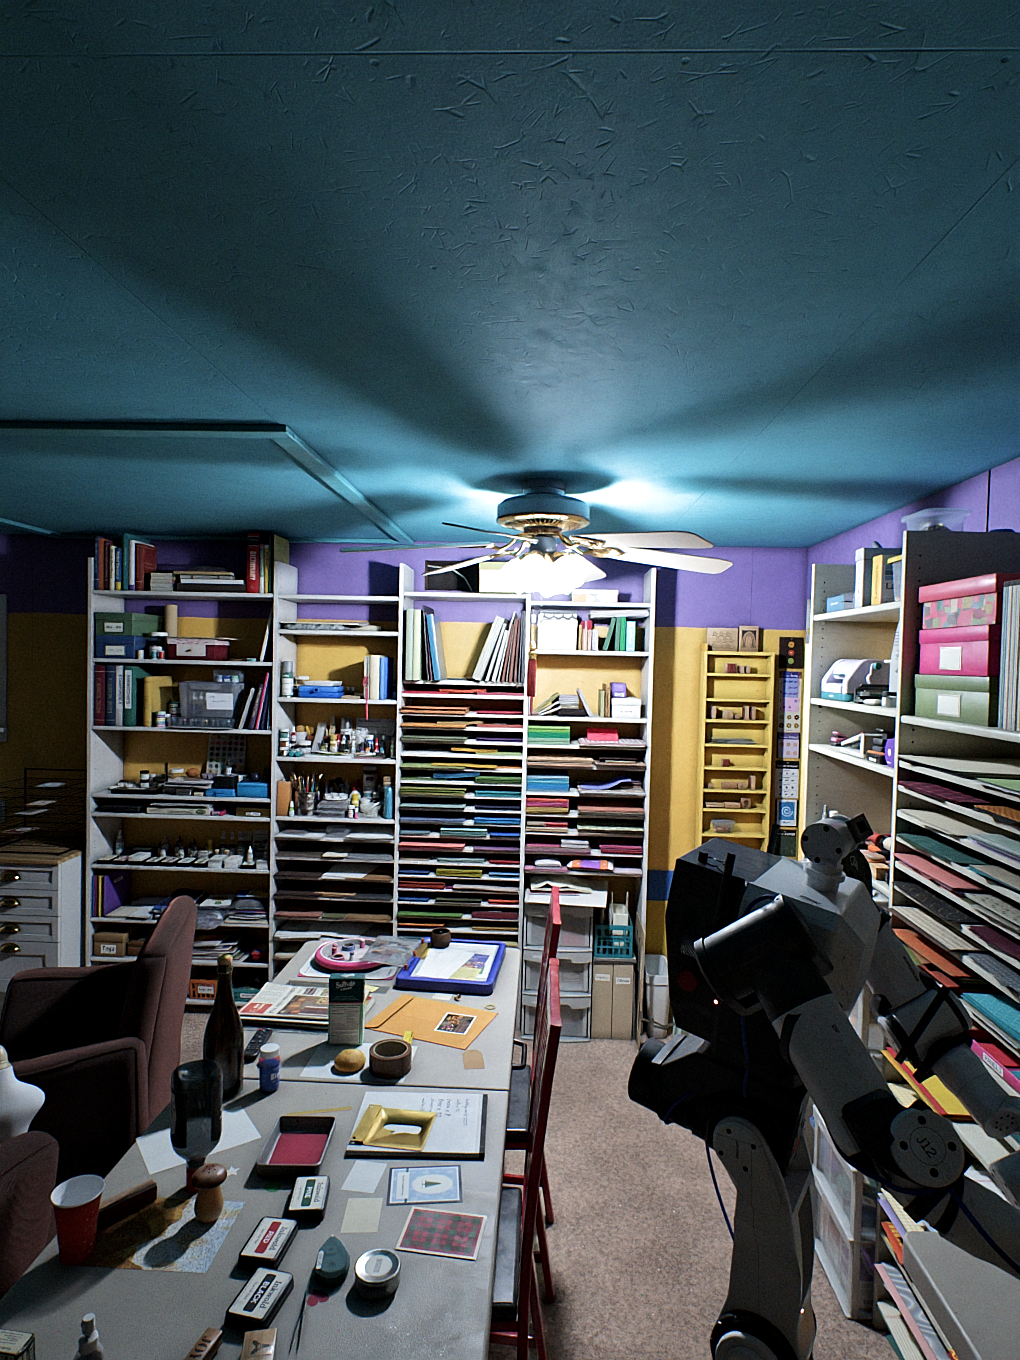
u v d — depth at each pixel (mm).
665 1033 3679
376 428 2024
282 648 3792
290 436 2050
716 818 3944
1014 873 1613
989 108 821
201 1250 1329
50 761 4077
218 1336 1135
